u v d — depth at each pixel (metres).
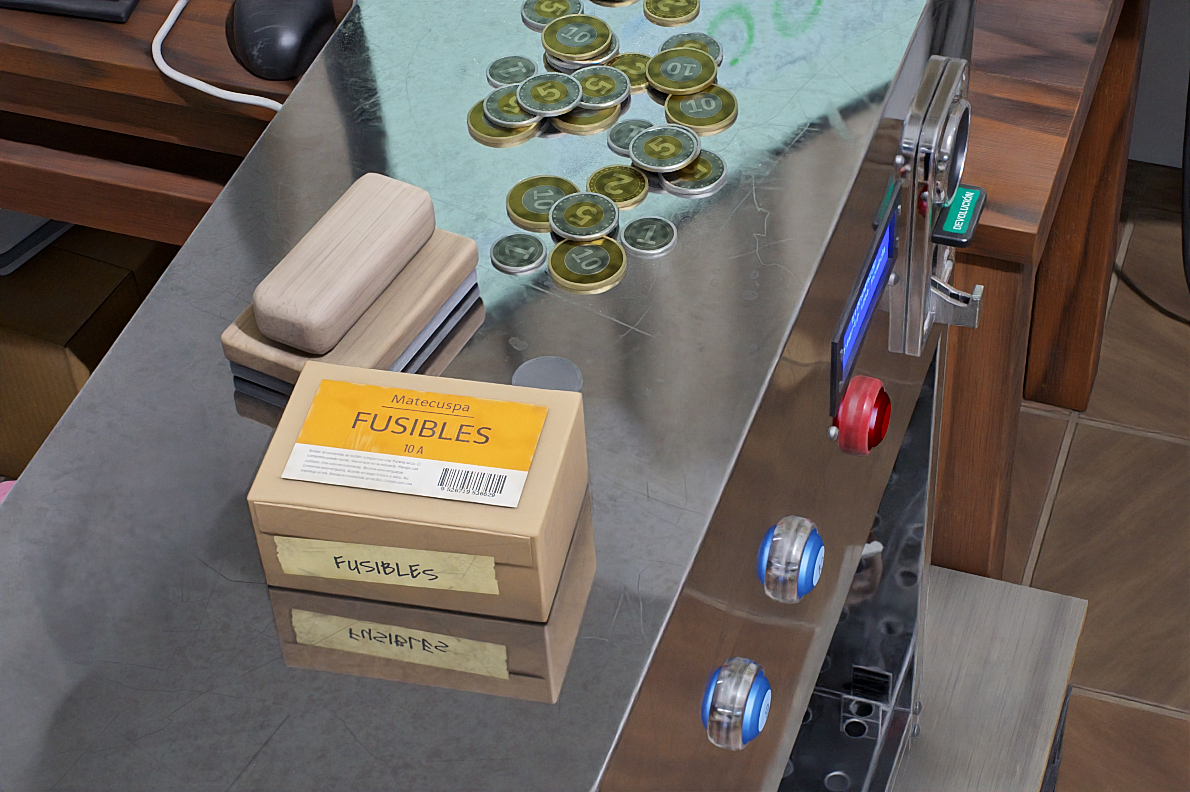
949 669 1.431
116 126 1.488
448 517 0.676
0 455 1.992
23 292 1.882
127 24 1.450
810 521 0.869
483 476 0.685
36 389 1.895
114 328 1.892
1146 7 1.734
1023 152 1.318
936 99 0.964
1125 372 2.036
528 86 0.875
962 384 1.375
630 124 0.863
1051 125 1.334
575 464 0.710
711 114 0.864
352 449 0.696
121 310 1.895
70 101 1.487
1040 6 1.416
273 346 0.761
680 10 0.911
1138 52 1.749
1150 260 2.137
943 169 0.969
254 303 0.751
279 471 0.692
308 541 0.692
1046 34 1.396
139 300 1.915
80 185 1.540
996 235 1.280
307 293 0.746
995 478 1.421
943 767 1.380
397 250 0.770
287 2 1.400
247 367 0.773
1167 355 2.049
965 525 1.459
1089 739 1.761
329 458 0.694
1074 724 1.772
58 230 1.921
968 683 1.423
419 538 0.680
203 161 1.538
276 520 0.689
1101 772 1.739
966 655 1.438
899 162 0.916
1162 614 1.843
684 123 0.861
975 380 1.369
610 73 0.881
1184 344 2.057
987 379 1.366
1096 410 2.005
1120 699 1.789
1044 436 1.987
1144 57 2.154
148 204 1.530
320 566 0.700
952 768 1.379
